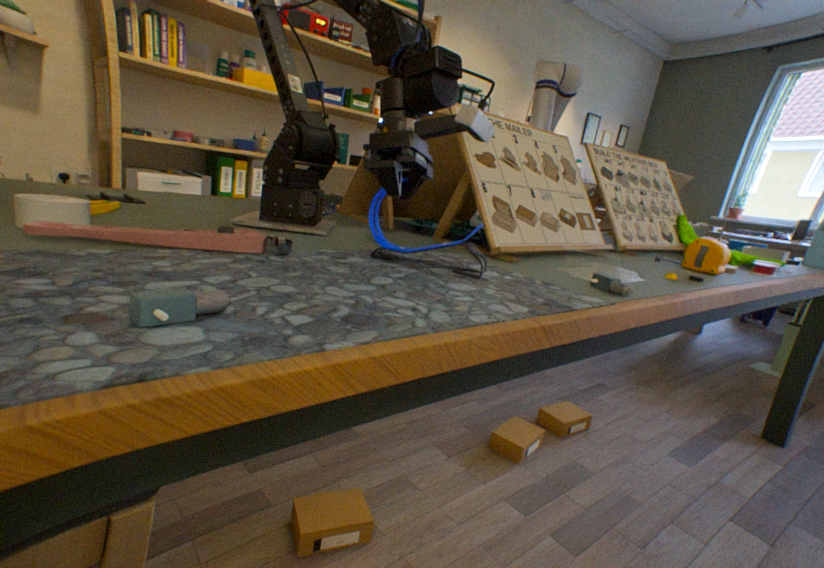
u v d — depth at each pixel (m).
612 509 1.302
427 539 1.099
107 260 0.471
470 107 0.578
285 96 0.844
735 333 3.433
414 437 1.502
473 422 1.646
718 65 5.171
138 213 0.778
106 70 2.288
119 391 0.243
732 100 5.077
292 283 0.479
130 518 0.563
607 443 1.640
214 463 0.332
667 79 5.530
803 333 1.763
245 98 2.704
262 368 0.289
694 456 1.647
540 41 4.140
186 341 0.308
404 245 0.840
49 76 2.189
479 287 0.580
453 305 0.481
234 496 1.150
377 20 0.639
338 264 0.598
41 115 2.202
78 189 0.955
